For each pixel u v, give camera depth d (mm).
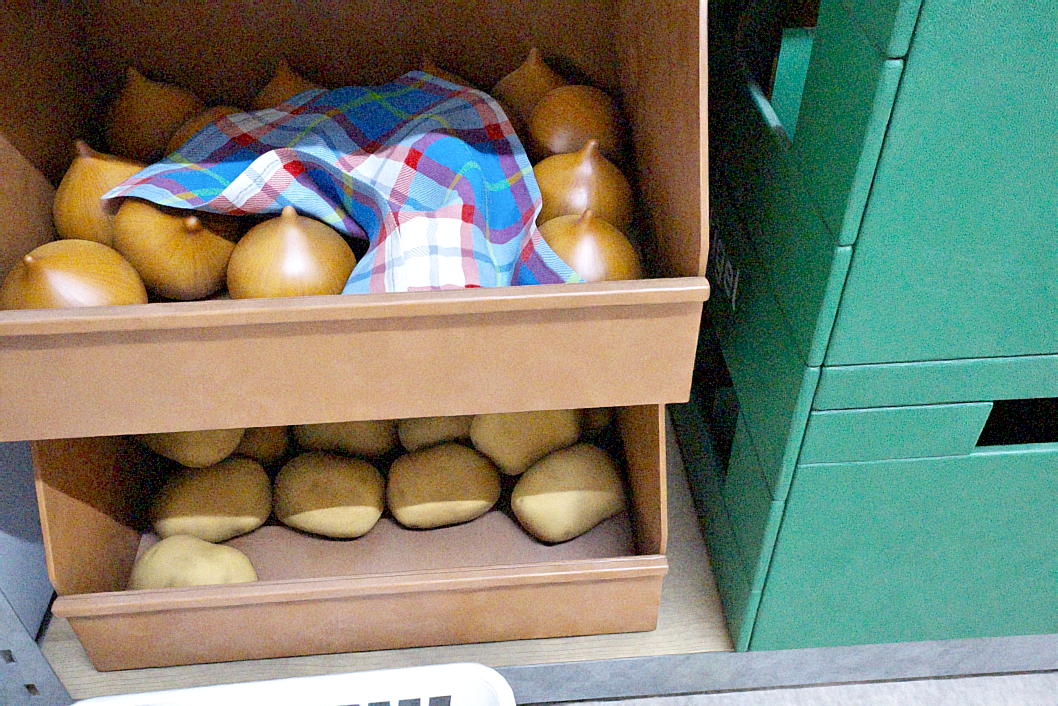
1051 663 651
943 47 339
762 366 509
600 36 655
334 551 662
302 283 483
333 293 495
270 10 627
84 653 617
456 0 631
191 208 481
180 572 592
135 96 609
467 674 571
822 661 629
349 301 415
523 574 556
